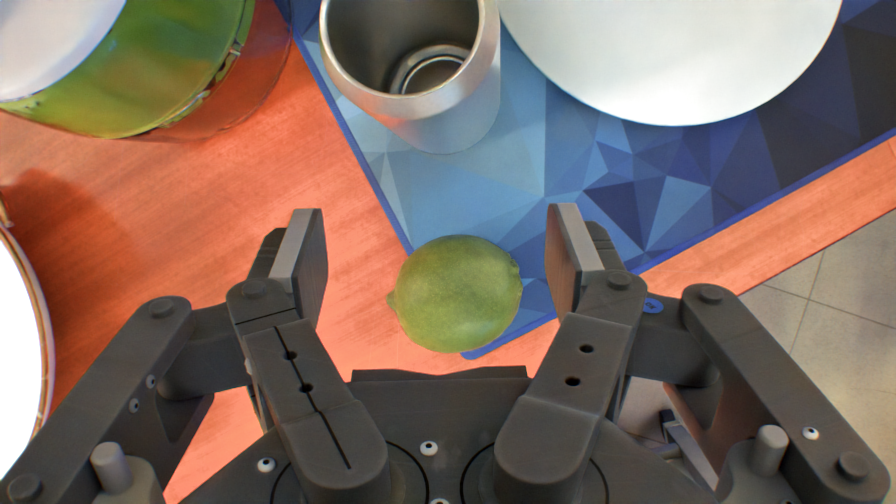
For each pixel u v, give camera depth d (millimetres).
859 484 89
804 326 1377
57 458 95
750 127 371
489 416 106
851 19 361
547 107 379
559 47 358
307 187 397
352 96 233
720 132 373
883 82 362
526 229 386
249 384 139
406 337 399
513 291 343
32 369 402
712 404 133
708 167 375
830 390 1382
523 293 388
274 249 161
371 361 402
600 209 381
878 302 1359
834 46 363
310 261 157
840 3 351
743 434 112
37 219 413
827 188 373
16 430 395
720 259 381
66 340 418
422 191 389
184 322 127
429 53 378
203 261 406
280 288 137
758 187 373
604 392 101
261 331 116
